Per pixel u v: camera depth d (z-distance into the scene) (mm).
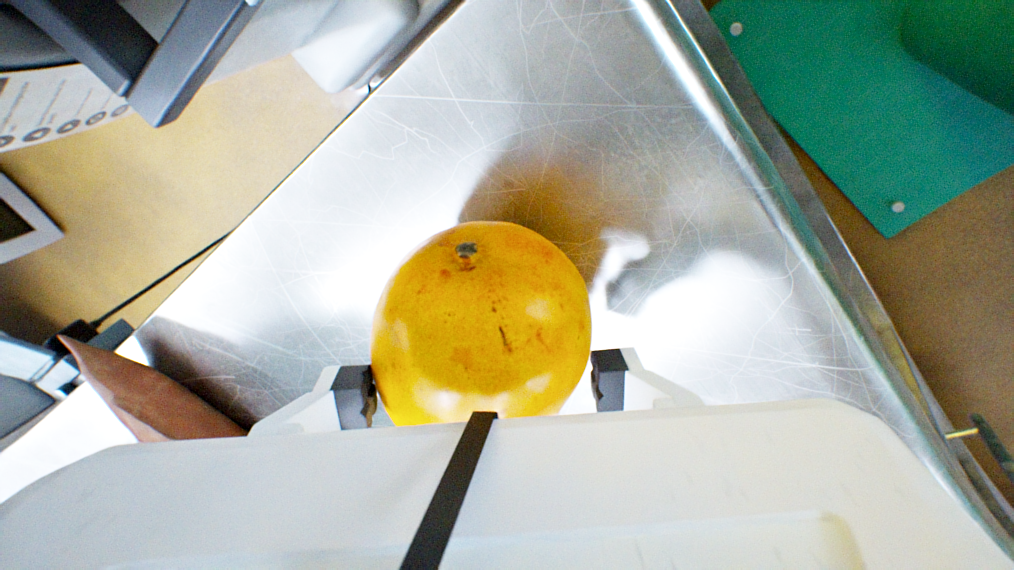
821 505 112
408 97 181
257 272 240
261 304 250
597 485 120
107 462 132
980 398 1199
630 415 141
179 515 117
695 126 165
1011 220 995
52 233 1570
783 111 974
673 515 112
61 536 113
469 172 190
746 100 805
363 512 116
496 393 159
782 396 210
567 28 158
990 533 228
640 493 117
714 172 170
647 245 189
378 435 138
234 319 260
